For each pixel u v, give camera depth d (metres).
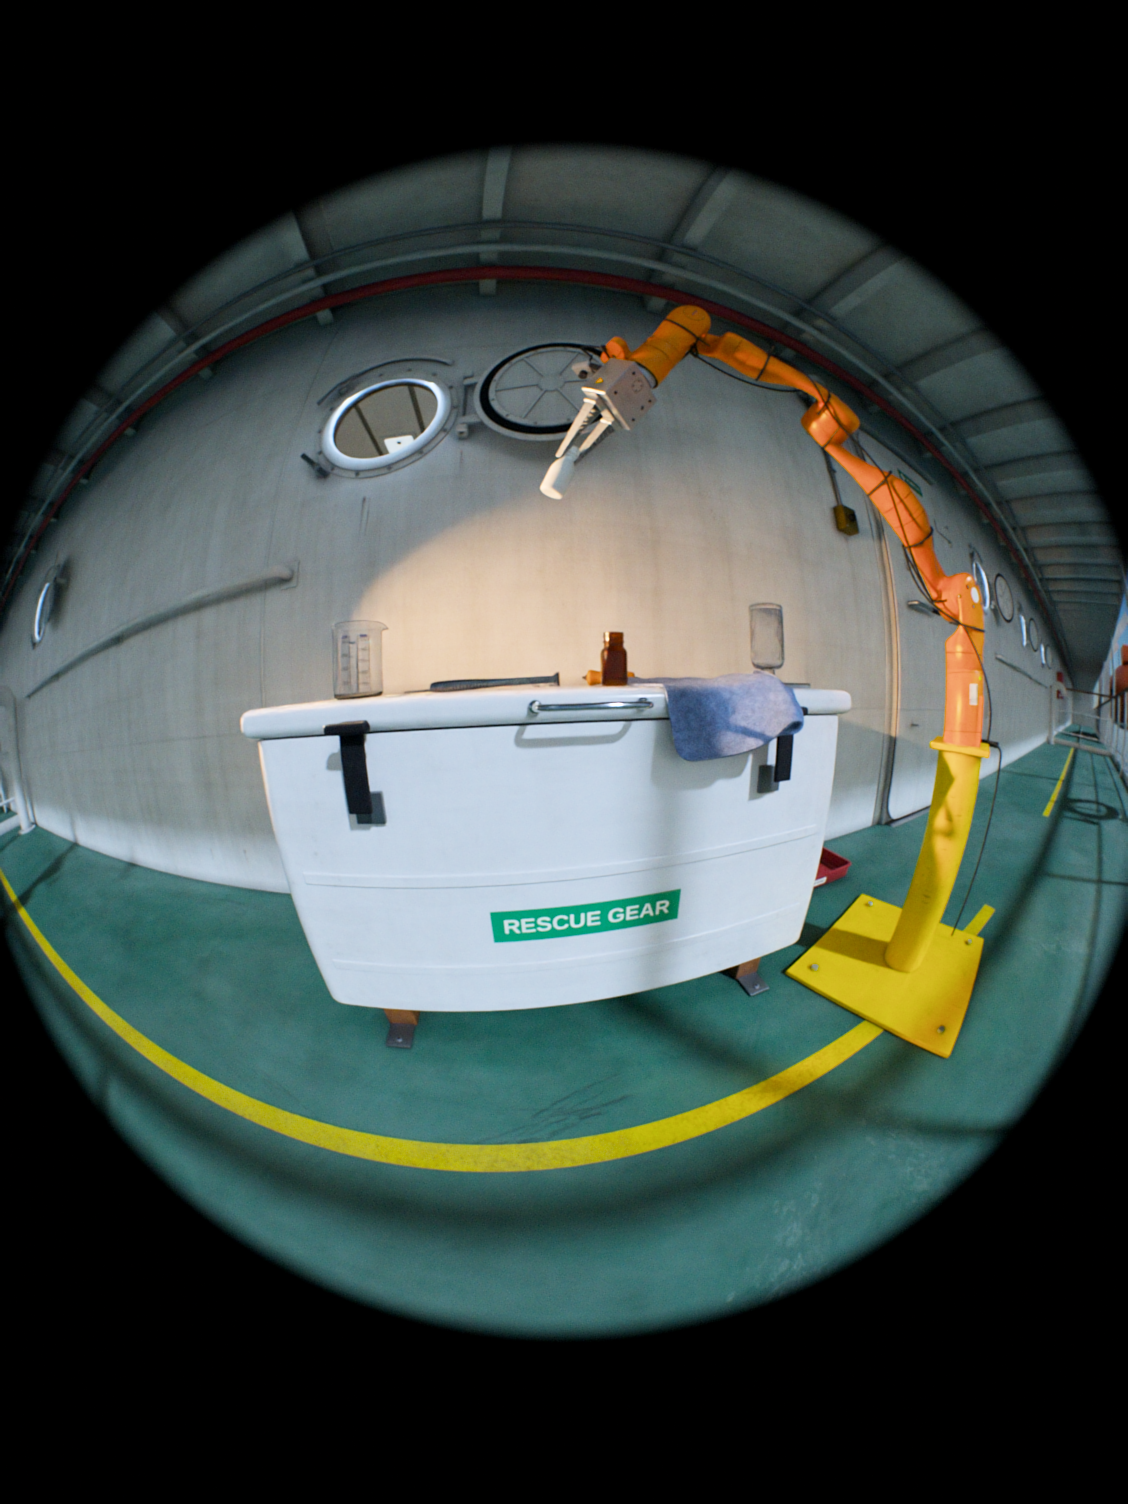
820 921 0.764
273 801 0.429
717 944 0.581
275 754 0.420
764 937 0.601
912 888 0.502
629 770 0.501
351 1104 0.323
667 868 0.535
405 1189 0.193
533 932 0.516
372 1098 0.349
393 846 0.466
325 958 0.472
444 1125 0.329
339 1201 0.128
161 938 0.499
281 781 0.426
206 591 0.687
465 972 0.507
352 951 0.477
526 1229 0.157
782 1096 0.324
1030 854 0.562
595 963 0.539
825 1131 0.222
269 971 0.578
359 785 0.409
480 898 0.496
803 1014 0.488
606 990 0.557
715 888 0.557
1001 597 1.297
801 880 0.594
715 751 0.462
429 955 0.498
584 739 0.485
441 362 0.751
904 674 1.147
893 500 0.366
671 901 0.545
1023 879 0.482
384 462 0.788
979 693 0.371
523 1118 0.360
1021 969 0.222
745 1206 0.146
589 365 0.433
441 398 0.773
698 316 0.297
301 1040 0.423
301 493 0.766
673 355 0.364
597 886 0.520
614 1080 0.434
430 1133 0.309
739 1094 0.357
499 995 0.527
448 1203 0.186
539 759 0.480
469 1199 0.200
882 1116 0.187
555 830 0.497
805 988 0.555
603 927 0.533
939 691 1.223
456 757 0.463
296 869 0.446
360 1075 0.390
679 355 0.367
